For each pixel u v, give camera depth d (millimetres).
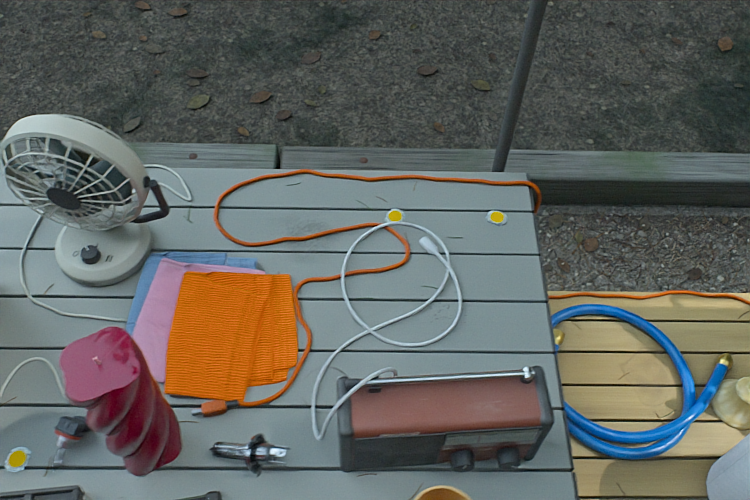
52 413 850
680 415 1145
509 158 1909
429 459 798
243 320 903
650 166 1906
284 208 1030
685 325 1235
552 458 836
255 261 961
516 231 1014
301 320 921
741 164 1918
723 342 1219
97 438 835
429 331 923
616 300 1260
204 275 923
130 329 895
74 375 661
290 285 948
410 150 1916
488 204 1039
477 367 897
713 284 1831
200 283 917
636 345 1212
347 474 819
